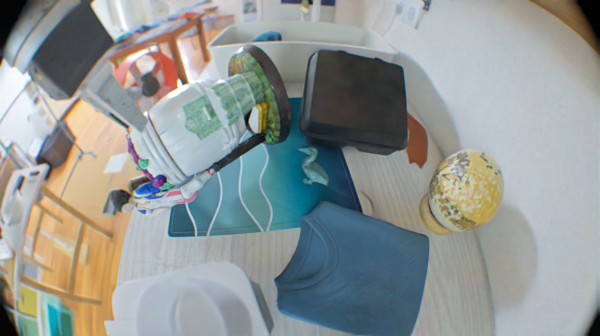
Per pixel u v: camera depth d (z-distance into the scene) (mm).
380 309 210
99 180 1169
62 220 862
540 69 108
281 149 377
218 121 222
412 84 503
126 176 1218
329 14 1249
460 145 344
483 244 266
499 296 191
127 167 1268
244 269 251
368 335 188
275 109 254
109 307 651
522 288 145
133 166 1278
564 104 80
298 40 629
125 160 1309
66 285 585
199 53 2647
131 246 244
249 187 325
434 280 242
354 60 328
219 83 196
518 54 143
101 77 80
